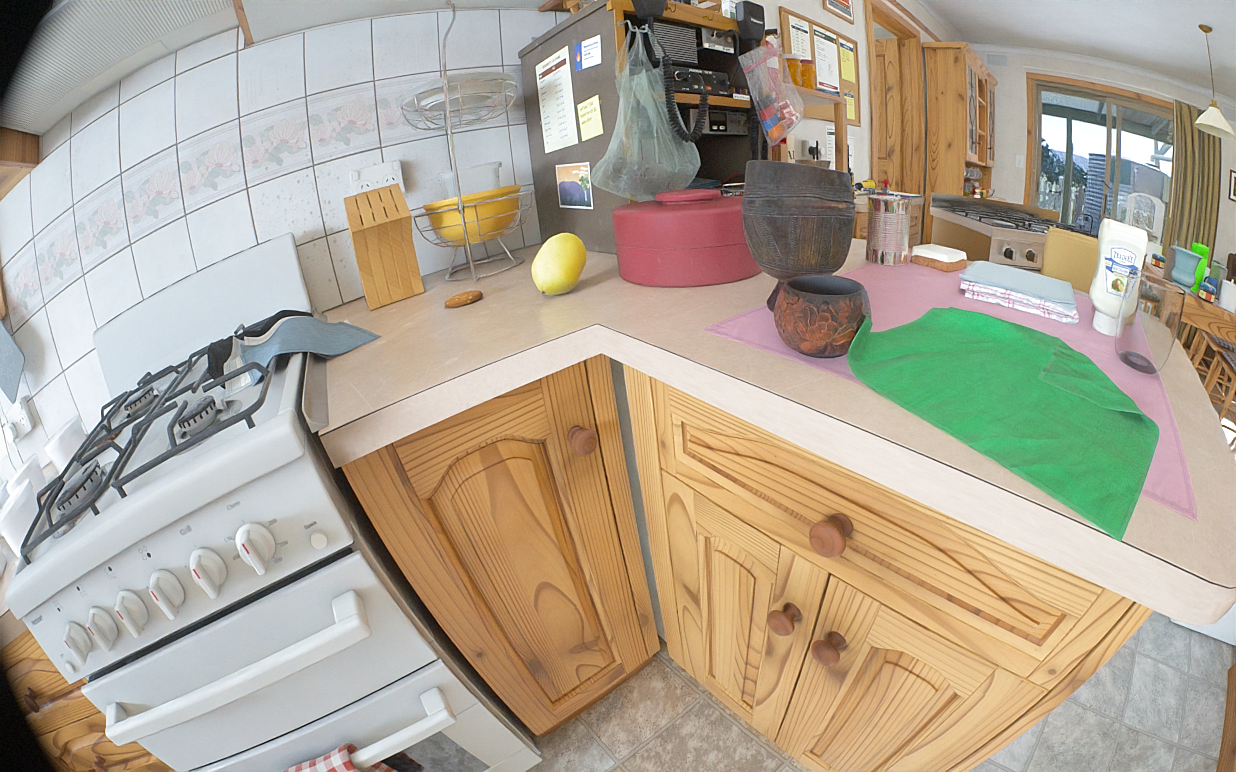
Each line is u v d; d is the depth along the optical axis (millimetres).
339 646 300
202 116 405
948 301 506
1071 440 238
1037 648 241
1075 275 784
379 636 381
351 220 595
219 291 527
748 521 467
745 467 437
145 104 279
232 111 453
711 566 591
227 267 530
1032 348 370
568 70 726
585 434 527
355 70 610
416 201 822
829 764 547
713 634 679
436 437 425
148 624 166
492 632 549
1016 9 1754
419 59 694
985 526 232
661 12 595
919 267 662
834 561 386
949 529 283
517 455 509
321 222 689
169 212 423
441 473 439
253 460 256
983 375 330
